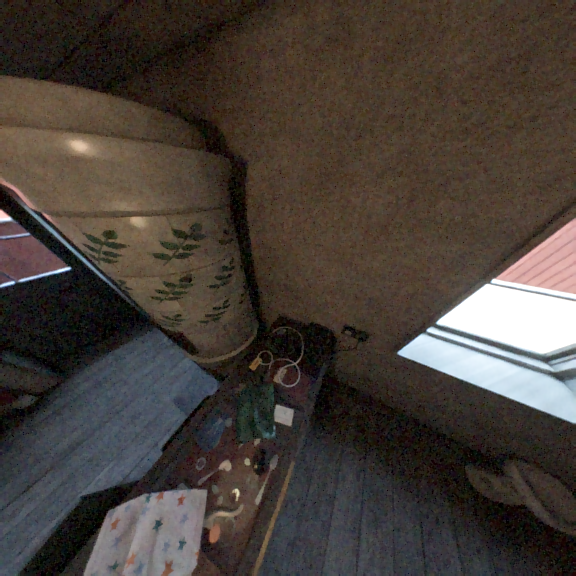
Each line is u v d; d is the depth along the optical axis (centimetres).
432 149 43.3
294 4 39.6
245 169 72.7
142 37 52.1
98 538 50.3
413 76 37.9
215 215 58.0
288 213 76.0
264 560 87.7
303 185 65.0
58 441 125.8
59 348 175.6
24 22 48.1
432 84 37.3
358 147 50.1
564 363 85.7
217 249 64.1
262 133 60.5
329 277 88.2
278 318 135.0
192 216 50.8
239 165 72.9
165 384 162.9
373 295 81.6
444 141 41.5
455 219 49.6
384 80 40.2
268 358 103.8
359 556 89.2
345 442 128.9
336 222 67.8
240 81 54.0
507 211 43.7
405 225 56.8
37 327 157.2
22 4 43.1
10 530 93.6
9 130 26.5
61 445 123.9
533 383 85.3
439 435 133.8
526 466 102.2
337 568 86.3
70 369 173.6
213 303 76.2
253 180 74.2
